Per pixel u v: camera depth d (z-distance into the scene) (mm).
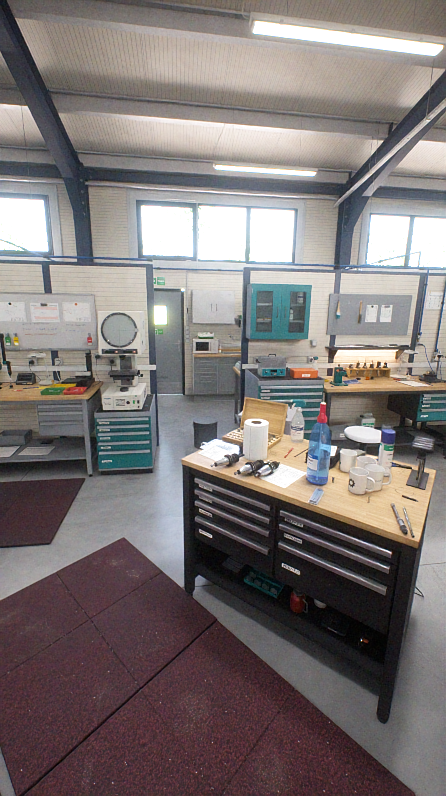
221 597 2055
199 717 1430
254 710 1458
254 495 1632
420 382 4003
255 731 1385
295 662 1680
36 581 2158
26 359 3872
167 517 2841
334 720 1443
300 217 6460
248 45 3636
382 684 1399
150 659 1665
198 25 3537
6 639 1756
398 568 1380
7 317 3734
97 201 5958
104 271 3770
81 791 1206
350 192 5799
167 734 1372
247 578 1952
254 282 4014
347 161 5986
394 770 1288
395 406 4295
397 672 1483
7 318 3737
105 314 3275
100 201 5964
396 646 1334
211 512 1840
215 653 1698
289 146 5575
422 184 6536
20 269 3654
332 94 4553
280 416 2165
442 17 3588
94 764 1278
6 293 3676
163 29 3457
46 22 3586
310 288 3850
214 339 6365
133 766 1274
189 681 1569
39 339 3831
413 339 4456
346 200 6266
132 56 3978
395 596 1300
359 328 4302
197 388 6368
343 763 1290
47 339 3842
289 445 2066
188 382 6921
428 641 1796
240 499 1673
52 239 6006
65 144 5032
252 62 4073
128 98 4569
